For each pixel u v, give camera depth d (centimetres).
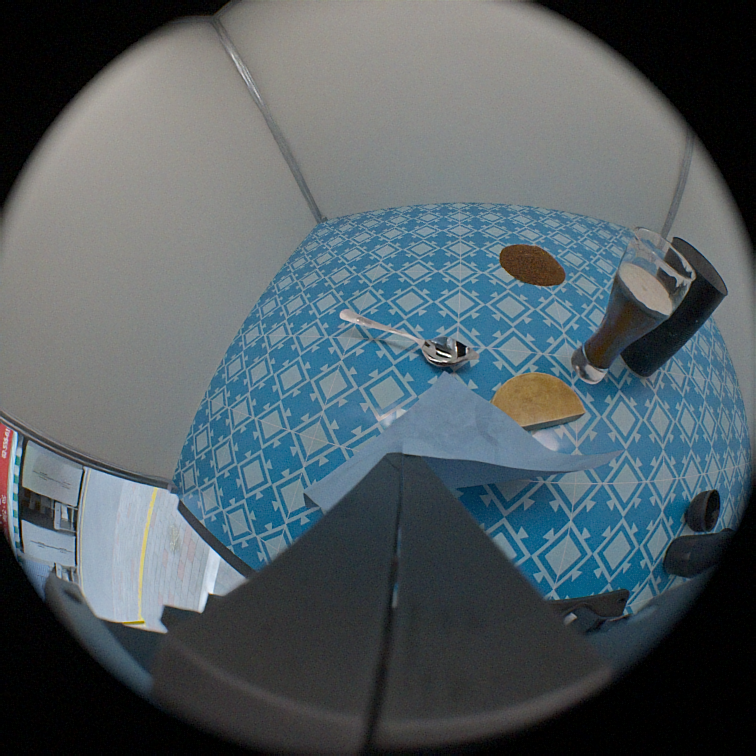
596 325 25.9
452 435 25.5
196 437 39.1
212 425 39.2
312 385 36.5
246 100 29.2
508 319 31.8
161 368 34.3
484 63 15.8
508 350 29.4
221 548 25.7
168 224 29.0
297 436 32.6
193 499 31.6
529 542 16.8
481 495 21.7
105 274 19.9
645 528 9.7
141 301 28.3
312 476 28.7
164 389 35.2
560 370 25.3
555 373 25.4
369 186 59.5
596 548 12.5
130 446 27.1
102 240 17.2
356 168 54.4
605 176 25.9
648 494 11.8
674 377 15.5
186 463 36.5
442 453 9.2
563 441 21.0
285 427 34.0
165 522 123.3
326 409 33.5
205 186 33.3
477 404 25.2
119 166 13.4
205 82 15.9
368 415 31.1
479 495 21.7
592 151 22.5
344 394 33.9
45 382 10.9
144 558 105.1
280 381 39.2
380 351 35.9
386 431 29.0
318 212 71.8
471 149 39.9
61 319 13.3
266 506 27.9
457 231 47.8
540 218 43.4
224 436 36.8
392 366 33.9
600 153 21.4
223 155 33.5
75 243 12.3
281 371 40.3
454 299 37.0
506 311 32.7
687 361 14.5
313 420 33.2
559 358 26.1
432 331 35.0
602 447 18.3
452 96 27.5
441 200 57.7
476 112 29.6
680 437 11.7
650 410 16.5
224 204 39.9
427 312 37.2
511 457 20.3
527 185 42.4
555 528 16.4
